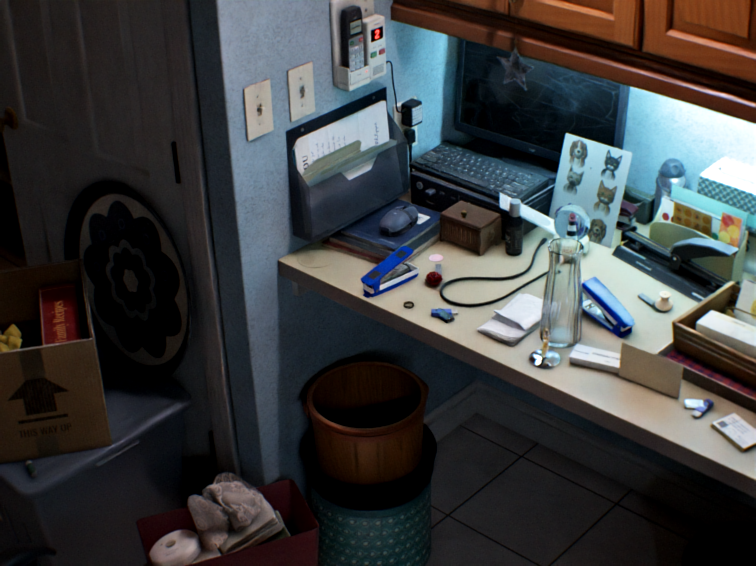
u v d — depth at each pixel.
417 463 2.807
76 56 2.694
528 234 2.701
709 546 2.527
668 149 2.668
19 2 2.782
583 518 3.074
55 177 2.988
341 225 2.768
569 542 3.001
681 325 2.204
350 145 2.644
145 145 2.661
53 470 2.622
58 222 3.078
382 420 2.945
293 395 2.848
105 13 2.548
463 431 3.406
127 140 2.688
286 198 2.602
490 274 2.560
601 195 2.630
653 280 2.515
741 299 2.299
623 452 3.139
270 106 2.463
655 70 2.240
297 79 2.494
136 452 2.782
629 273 2.543
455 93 2.918
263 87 2.430
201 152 2.489
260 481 2.891
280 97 2.484
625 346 2.193
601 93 2.574
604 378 2.228
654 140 2.685
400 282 2.528
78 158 2.869
